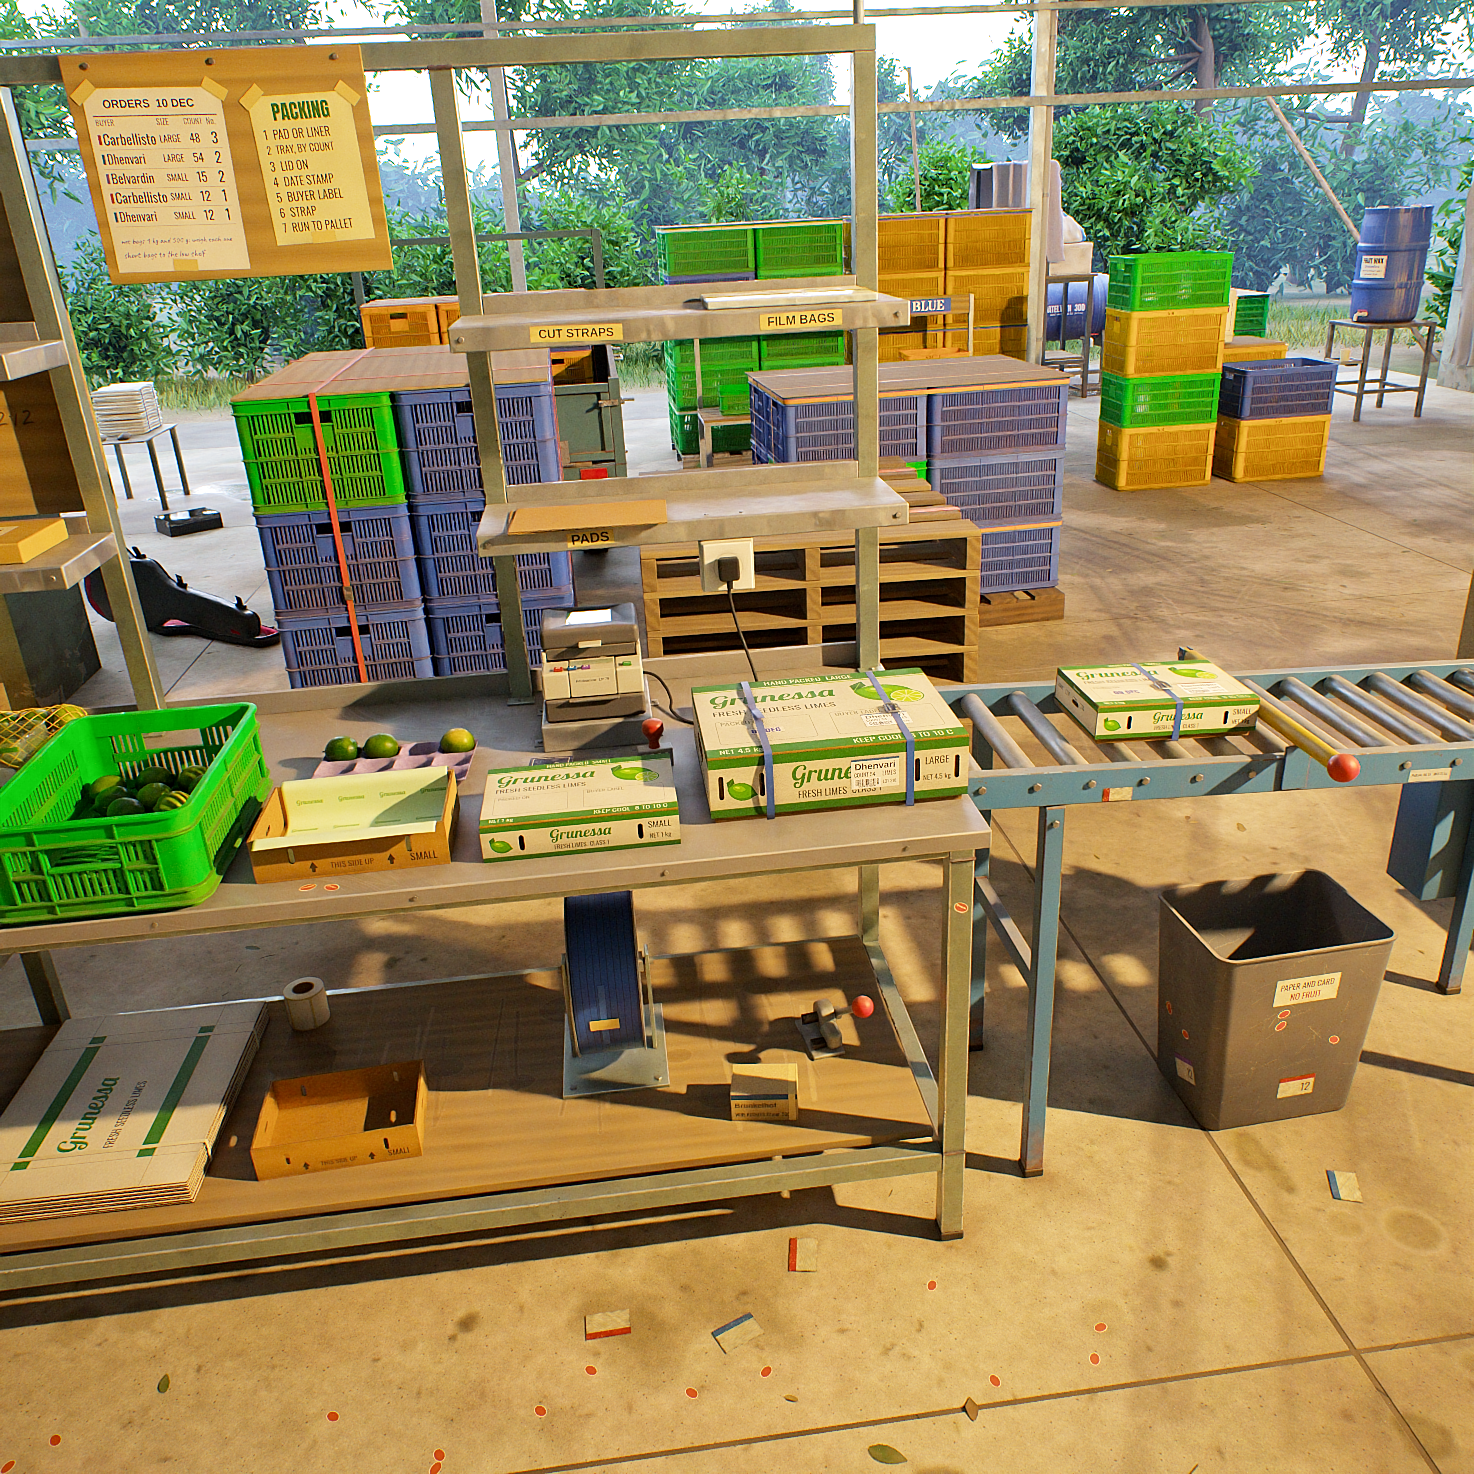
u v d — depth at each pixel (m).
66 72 1.905
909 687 2.062
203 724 2.028
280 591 3.412
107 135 1.944
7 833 1.633
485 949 3.162
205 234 2.016
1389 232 8.925
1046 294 10.657
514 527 2.048
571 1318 2.092
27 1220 2.056
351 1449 1.887
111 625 5.967
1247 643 4.986
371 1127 2.227
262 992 3.031
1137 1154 2.384
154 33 20.825
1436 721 2.248
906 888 3.343
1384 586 5.590
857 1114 2.204
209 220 2.008
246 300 15.325
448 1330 2.081
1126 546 6.417
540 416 3.332
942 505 3.963
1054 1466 1.809
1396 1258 2.126
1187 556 6.191
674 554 3.518
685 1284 2.147
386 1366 2.021
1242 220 19.974
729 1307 2.097
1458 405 9.794
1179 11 16.609
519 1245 2.246
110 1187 2.056
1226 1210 2.243
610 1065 2.351
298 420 3.802
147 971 3.142
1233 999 2.280
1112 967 2.959
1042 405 5.073
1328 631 5.072
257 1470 1.862
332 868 1.784
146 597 5.630
